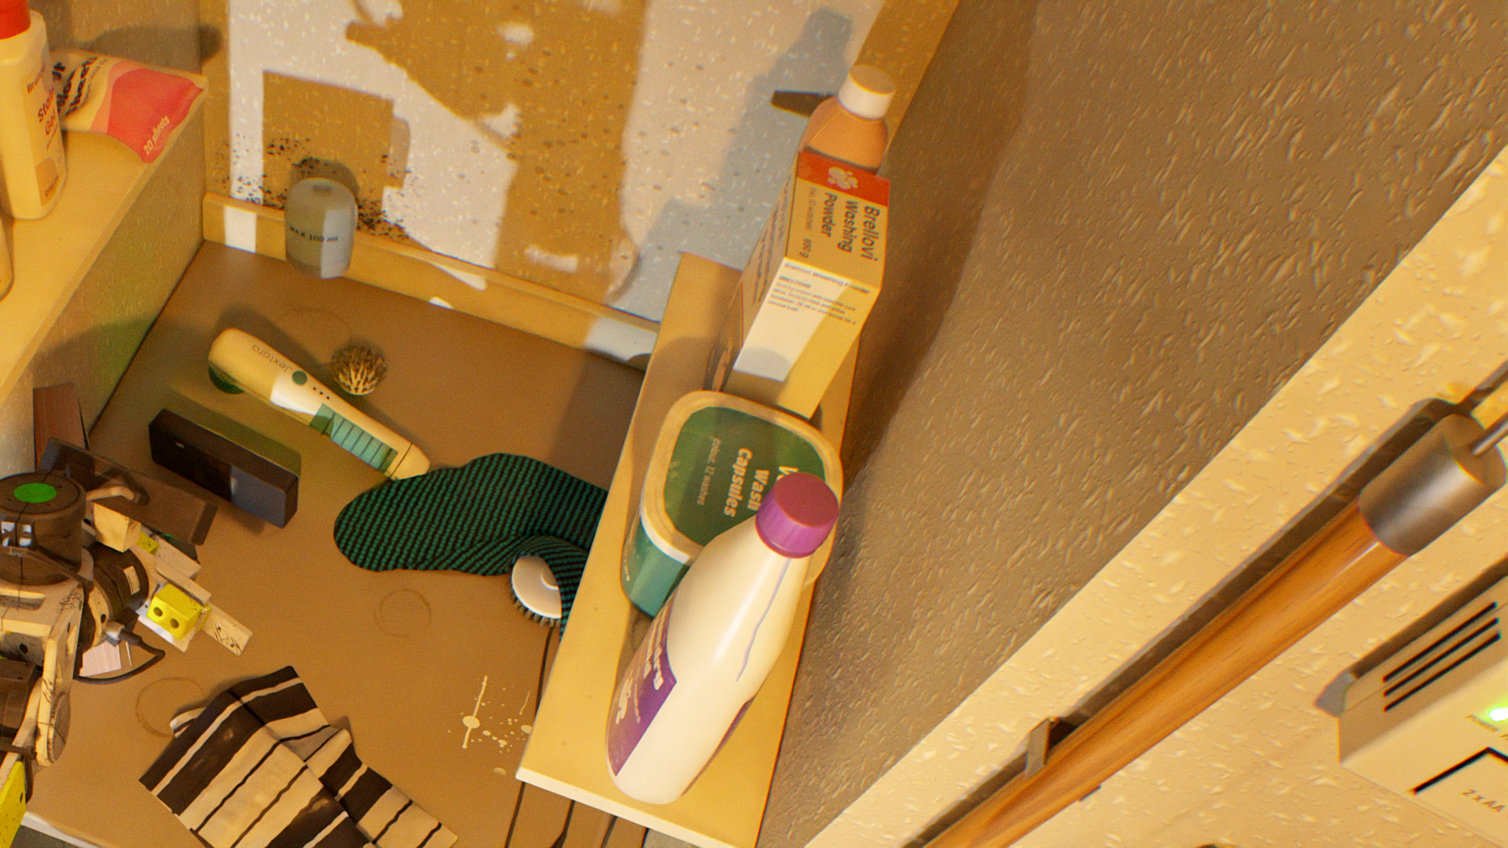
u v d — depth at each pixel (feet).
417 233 4.147
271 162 4.097
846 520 2.441
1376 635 1.076
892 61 2.861
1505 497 0.860
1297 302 0.904
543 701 2.447
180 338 4.306
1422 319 0.778
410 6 3.333
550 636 3.831
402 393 4.198
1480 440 0.777
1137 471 1.174
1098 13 1.583
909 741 1.673
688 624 1.948
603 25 3.147
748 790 2.370
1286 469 0.977
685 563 2.261
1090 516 1.270
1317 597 0.977
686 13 3.007
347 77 3.655
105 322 3.946
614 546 2.575
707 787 2.374
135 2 3.188
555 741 2.414
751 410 2.368
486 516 3.962
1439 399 0.826
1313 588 0.974
